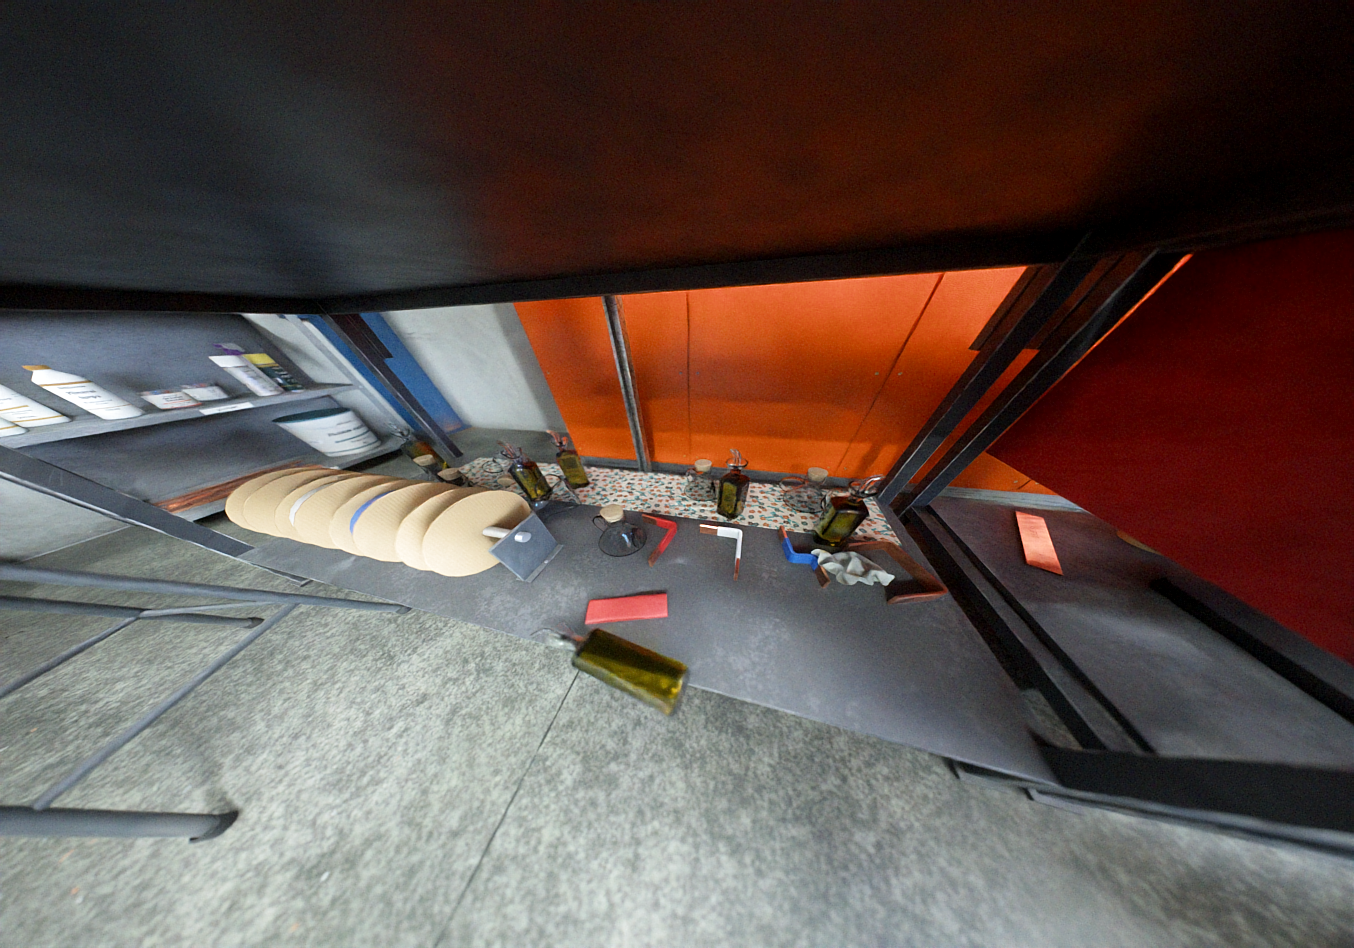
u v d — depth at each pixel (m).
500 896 0.333
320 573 0.597
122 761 0.454
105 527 1.006
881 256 0.414
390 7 0.084
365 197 0.198
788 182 0.201
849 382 0.796
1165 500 0.337
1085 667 0.389
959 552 0.603
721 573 0.558
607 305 0.716
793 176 0.192
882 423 0.864
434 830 0.379
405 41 0.094
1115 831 0.359
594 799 0.399
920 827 0.367
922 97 0.127
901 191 0.222
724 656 0.419
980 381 0.501
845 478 1.082
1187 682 0.370
